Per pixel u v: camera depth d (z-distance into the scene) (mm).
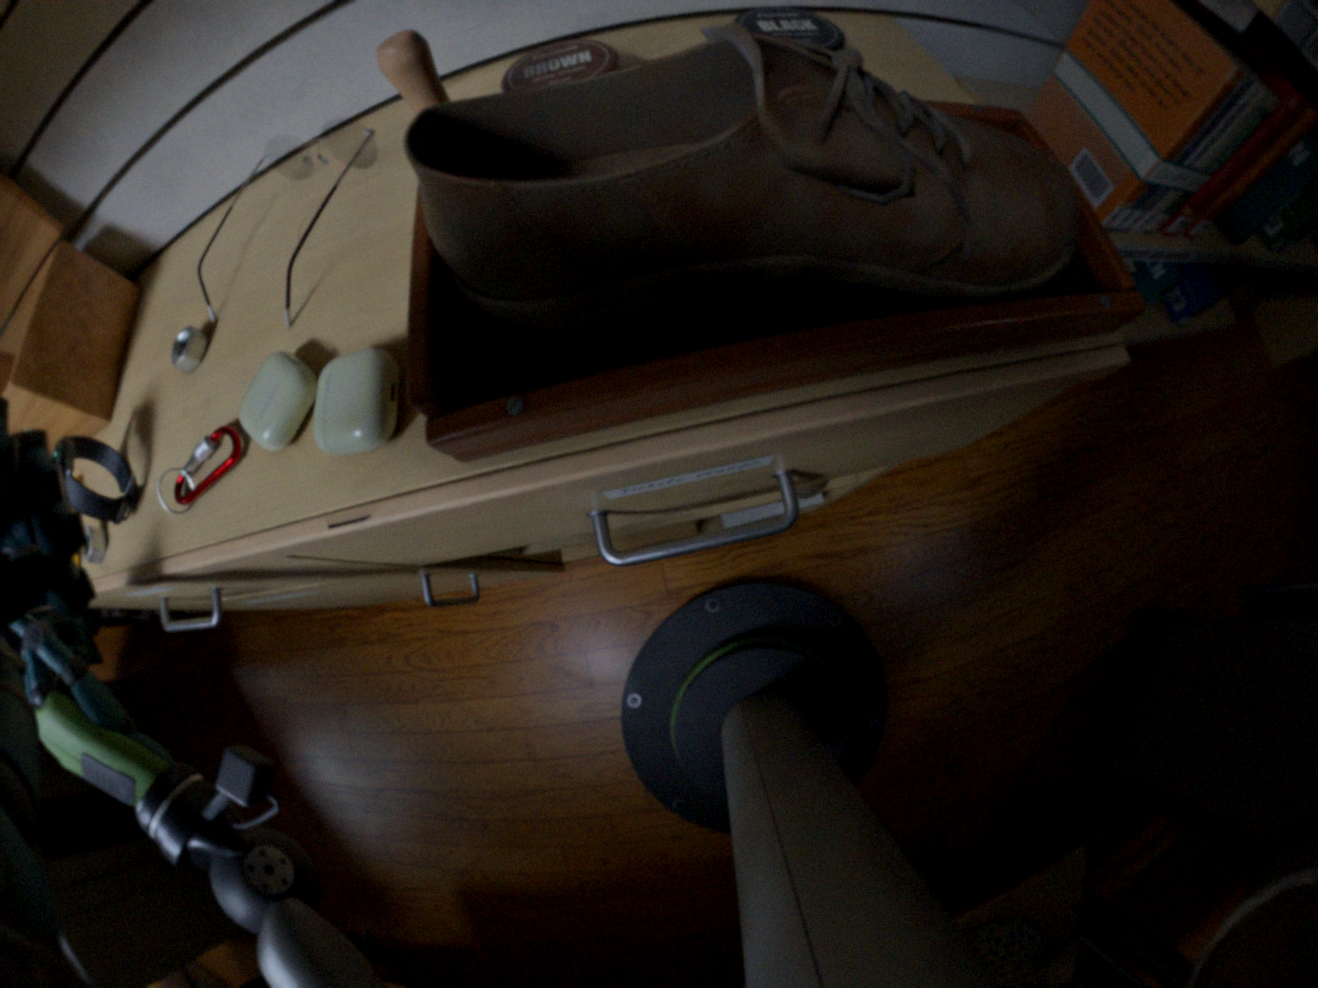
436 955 792
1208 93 93
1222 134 114
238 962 760
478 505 199
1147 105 147
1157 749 547
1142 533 845
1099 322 158
